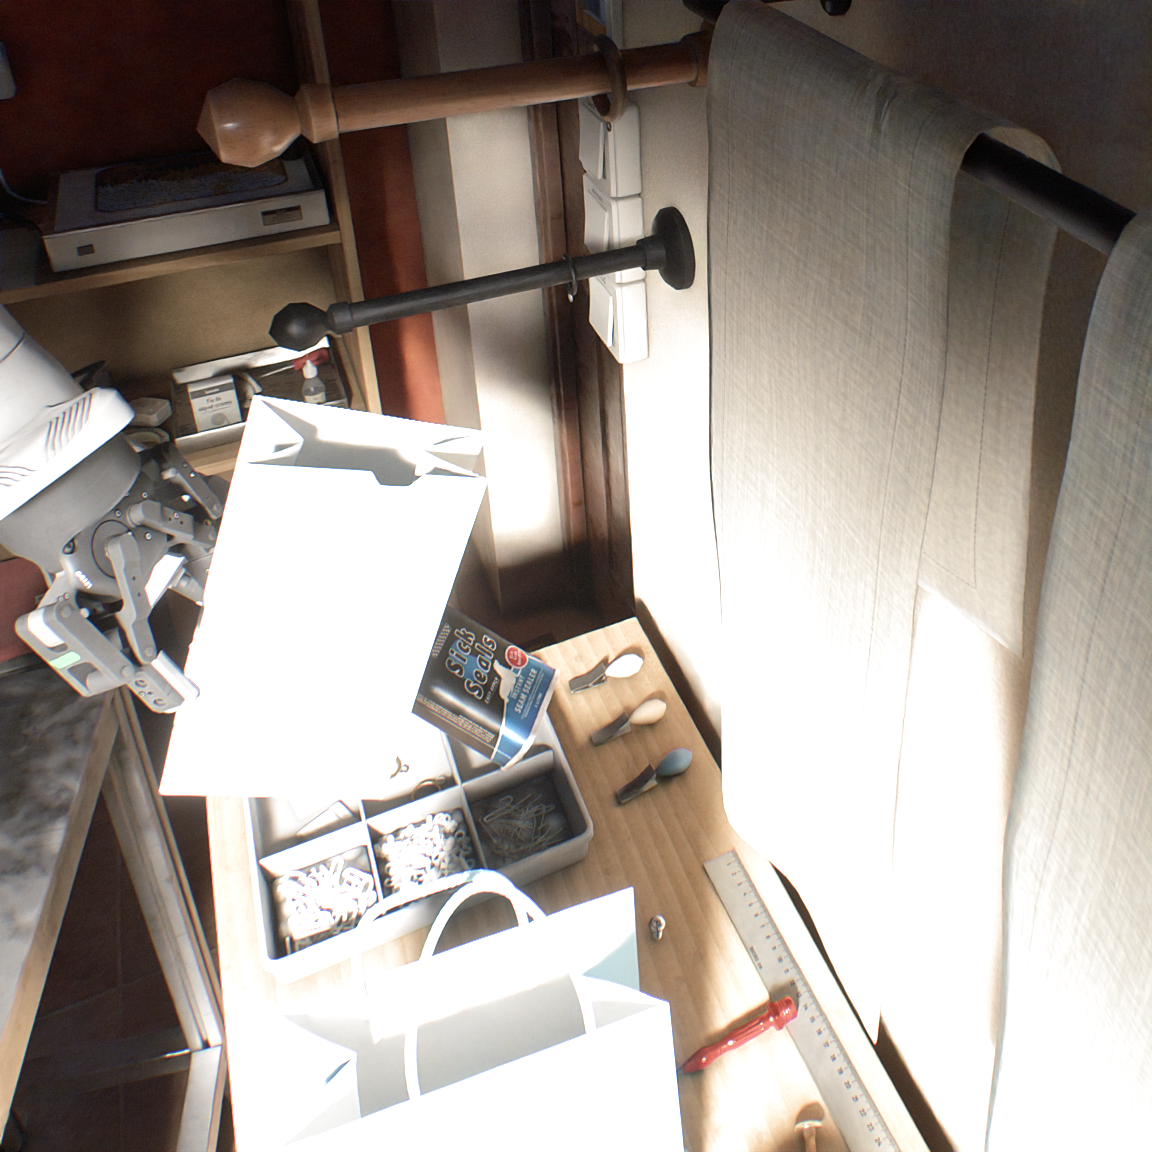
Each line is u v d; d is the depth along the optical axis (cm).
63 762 110.7
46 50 192.1
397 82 71.8
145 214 179.9
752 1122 80.6
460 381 223.3
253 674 65.6
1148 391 34.4
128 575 62.1
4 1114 87.5
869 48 65.2
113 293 210.8
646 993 88.4
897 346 48.4
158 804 130.4
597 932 70.0
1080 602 39.7
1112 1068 42.5
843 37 67.6
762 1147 79.2
